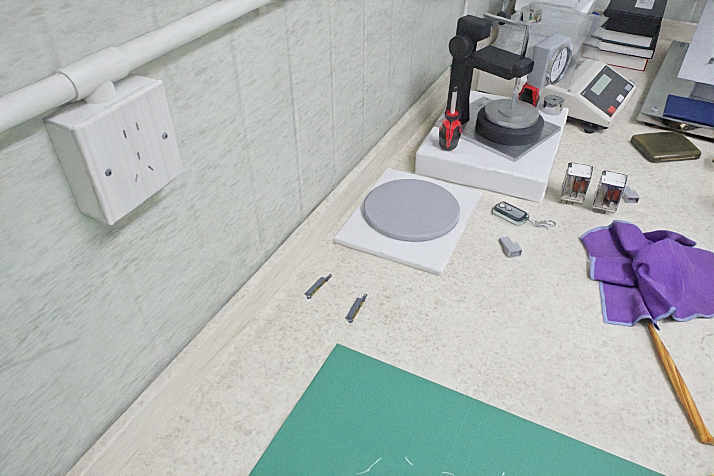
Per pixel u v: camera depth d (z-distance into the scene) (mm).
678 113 1079
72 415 501
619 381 650
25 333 429
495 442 588
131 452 569
